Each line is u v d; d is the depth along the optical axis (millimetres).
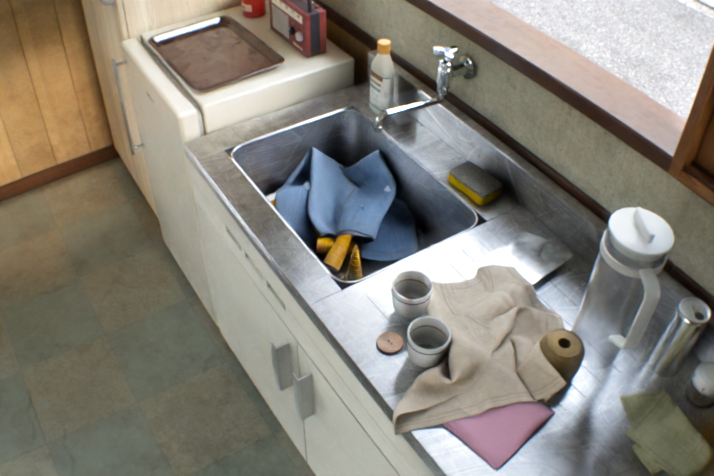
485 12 1448
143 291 2291
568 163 1320
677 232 1142
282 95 1714
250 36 1821
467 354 1086
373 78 1618
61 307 2225
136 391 1999
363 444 1280
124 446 1860
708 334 1108
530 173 1375
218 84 1628
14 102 2403
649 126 1146
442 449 1022
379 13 1681
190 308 2244
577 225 1308
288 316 1371
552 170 1361
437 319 1119
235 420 1943
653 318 1217
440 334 1133
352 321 1201
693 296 1138
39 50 2341
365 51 1804
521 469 997
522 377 1096
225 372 2064
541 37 1372
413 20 1572
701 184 733
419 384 1093
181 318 2212
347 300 1236
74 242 2454
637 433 1036
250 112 1690
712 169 738
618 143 1187
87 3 2204
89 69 2511
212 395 2002
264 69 1684
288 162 1680
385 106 1641
